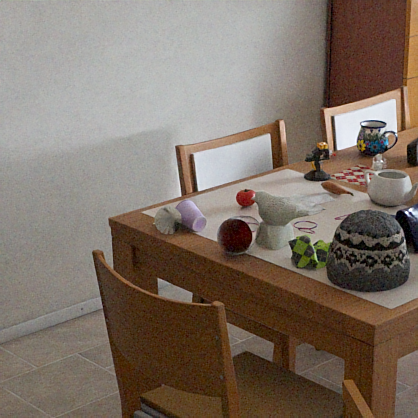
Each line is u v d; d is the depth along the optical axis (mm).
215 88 4699
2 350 4307
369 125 3872
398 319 2753
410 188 3403
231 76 4738
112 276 2711
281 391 3046
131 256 3316
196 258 3098
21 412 3897
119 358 2907
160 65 4473
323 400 3004
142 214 3357
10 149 4133
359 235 2835
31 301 4403
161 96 4523
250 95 4842
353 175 3667
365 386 2787
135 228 3257
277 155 3827
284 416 2930
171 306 2578
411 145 3734
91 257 4534
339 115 3996
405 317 2770
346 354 2801
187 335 2594
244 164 3757
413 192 3369
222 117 4774
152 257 3270
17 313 4376
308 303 2837
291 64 4948
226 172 3715
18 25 4001
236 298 3059
